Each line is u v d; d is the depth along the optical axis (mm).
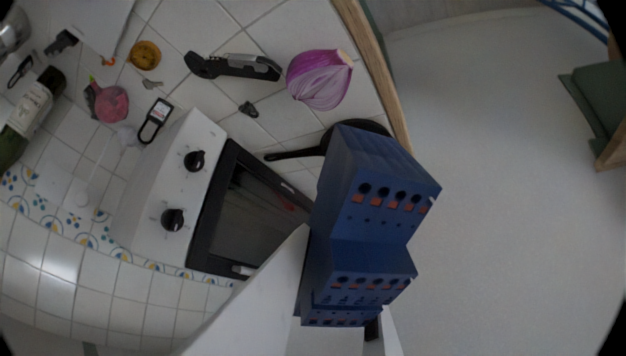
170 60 244
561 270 217
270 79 252
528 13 450
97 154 382
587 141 242
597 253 158
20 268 163
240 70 243
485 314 292
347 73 196
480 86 519
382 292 56
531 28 439
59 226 277
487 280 324
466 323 307
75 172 329
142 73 263
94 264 336
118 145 434
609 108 153
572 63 297
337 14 179
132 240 208
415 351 335
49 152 268
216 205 320
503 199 373
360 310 62
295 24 195
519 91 427
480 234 378
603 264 135
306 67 189
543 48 390
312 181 520
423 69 685
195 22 193
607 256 132
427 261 424
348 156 56
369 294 56
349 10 172
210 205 311
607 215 160
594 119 223
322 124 339
